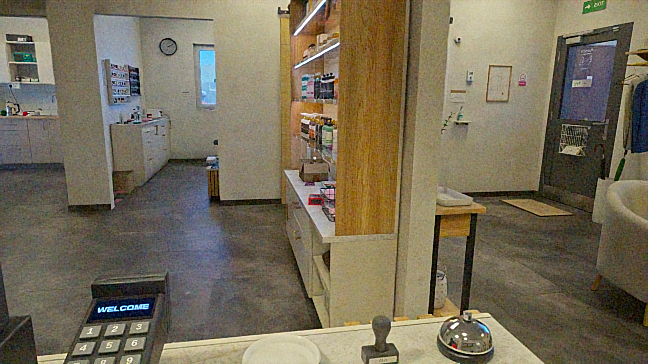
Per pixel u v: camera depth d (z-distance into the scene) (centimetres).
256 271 305.4
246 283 285.5
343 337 65.4
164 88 773.0
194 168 738.0
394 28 171.9
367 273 193.1
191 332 225.1
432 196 180.5
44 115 725.9
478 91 522.2
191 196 531.1
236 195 488.4
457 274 305.8
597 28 462.1
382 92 176.6
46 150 702.0
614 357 209.0
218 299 262.3
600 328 235.7
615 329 234.9
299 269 284.4
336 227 185.2
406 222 184.3
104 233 383.9
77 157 445.6
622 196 273.0
